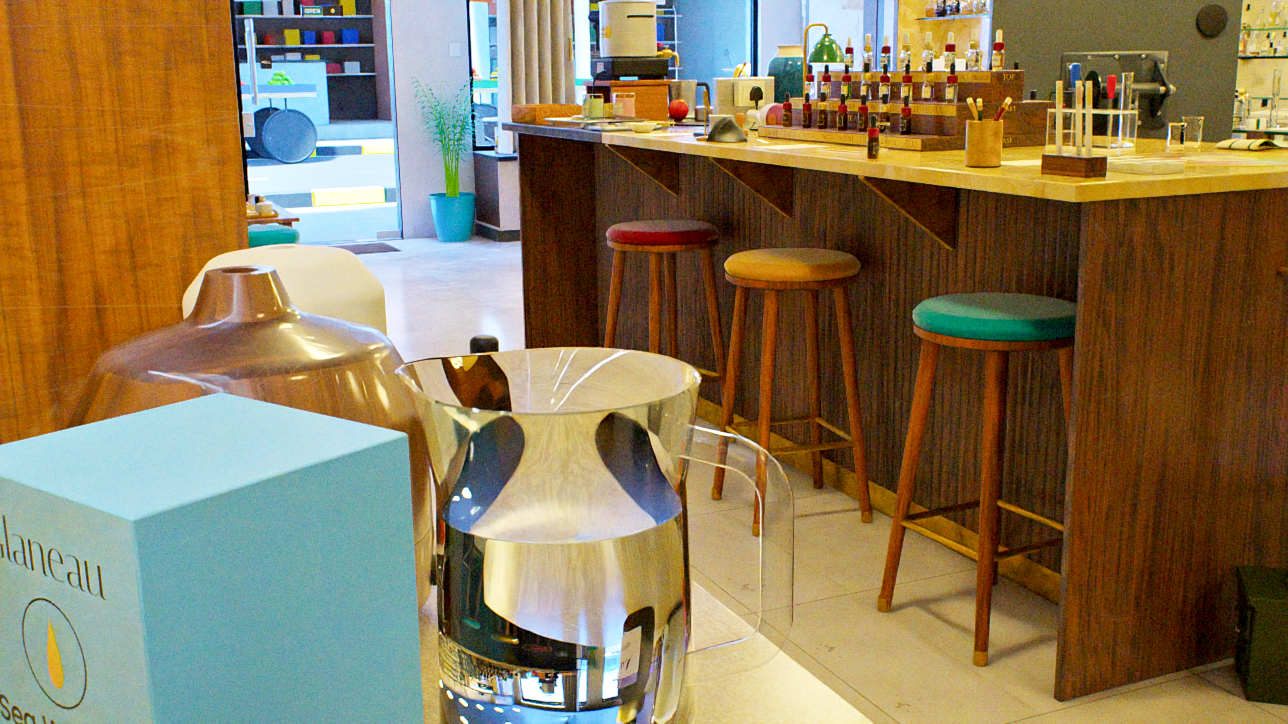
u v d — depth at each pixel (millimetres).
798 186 3546
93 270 713
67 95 691
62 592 351
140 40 700
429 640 516
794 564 3006
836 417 3500
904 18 8042
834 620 2702
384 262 7754
